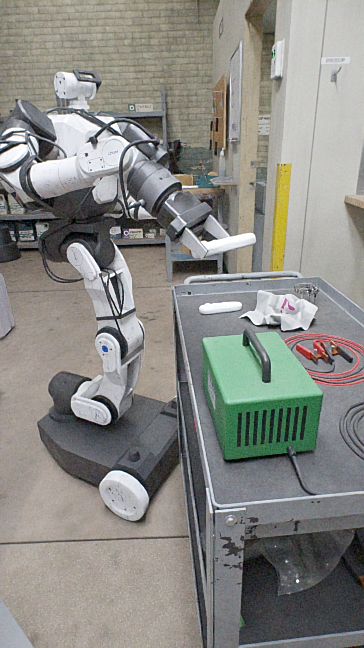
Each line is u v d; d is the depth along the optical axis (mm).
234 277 1347
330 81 1651
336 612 720
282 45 1662
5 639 756
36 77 4770
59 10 4493
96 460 1533
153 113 4557
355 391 773
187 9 4514
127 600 1218
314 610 724
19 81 4786
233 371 628
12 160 811
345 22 1564
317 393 569
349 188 1838
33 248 5469
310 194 1847
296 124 1718
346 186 1834
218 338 734
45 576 1294
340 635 655
